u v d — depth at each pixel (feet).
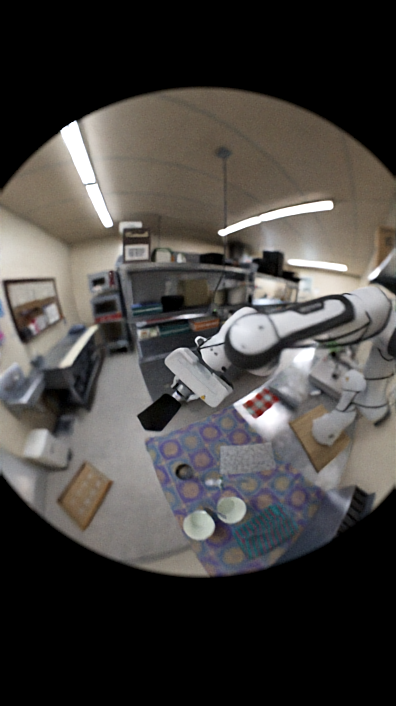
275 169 1.383
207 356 0.968
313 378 2.260
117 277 6.866
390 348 0.269
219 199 3.716
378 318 0.313
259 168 1.534
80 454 1.817
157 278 9.497
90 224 3.686
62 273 4.458
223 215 5.275
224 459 1.166
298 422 1.484
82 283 6.447
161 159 1.309
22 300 1.659
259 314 0.599
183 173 2.052
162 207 4.208
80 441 2.263
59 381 2.594
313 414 1.531
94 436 2.721
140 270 3.499
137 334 4.144
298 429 1.362
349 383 0.880
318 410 1.570
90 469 1.519
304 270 14.994
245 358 0.545
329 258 7.326
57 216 1.719
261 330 0.531
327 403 1.671
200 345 1.069
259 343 0.515
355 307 0.395
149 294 9.694
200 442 1.432
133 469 2.117
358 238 2.440
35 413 1.411
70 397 3.087
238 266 3.674
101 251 6.328
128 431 3.413
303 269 15.091
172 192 3.104
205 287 3.745
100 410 3.912
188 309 3.386
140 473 2.055
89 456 1.926
